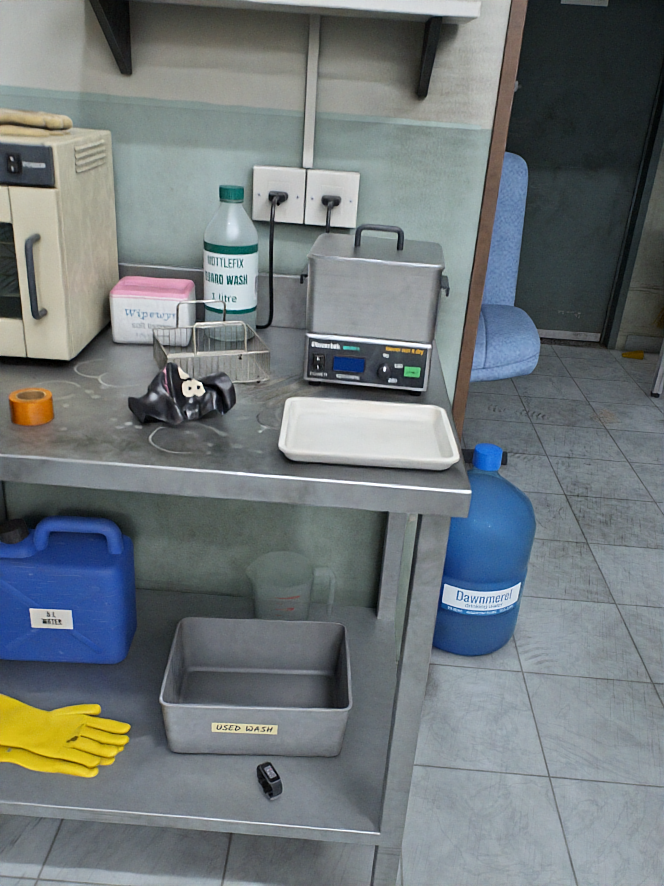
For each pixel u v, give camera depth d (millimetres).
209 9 1184
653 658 1896
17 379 1068
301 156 1267
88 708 1284
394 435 976
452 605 1791
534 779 1541
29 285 1017
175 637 1313
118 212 1318
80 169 1088
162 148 1272
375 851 1168
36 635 1361
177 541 1593
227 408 986
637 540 2391
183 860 1337
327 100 1230
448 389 1426
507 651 1882
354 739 1282
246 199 1299
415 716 1029
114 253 1283
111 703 1319
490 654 1868
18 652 1376
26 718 1257
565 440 3037
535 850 1399
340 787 1194
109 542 1337
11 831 1366
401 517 1467
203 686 1362
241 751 1230
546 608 2048
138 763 1210
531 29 3634
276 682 1383
